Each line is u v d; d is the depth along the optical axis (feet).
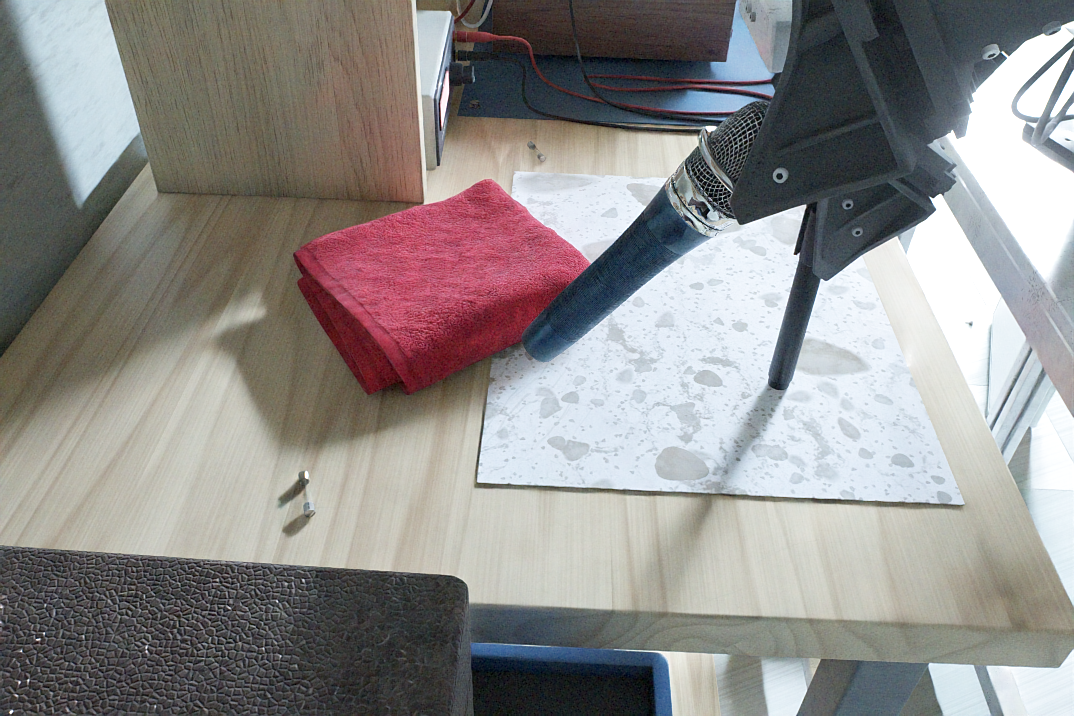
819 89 1.151
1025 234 2.555
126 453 1.834
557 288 2.098
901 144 1.085
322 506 1.744
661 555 1.678
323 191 2.588
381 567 1.640
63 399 1.949
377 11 2.242
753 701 4.616
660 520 1.742
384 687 0.880
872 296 2.312
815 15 1.093
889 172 1.104
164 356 2.065
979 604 1.614
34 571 0.969
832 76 1.137
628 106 3.102
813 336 2.180
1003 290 2.605
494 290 2.070
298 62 2.336
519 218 2.336
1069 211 2.661
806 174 1.210
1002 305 6.798
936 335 2.204
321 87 2.379
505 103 3.107
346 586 0.967
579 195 2.654
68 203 2.404
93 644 0.905
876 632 1.592
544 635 1.637
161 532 1.685
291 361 2.064
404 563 1.649
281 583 0.967
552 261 2.155
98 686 0.871
